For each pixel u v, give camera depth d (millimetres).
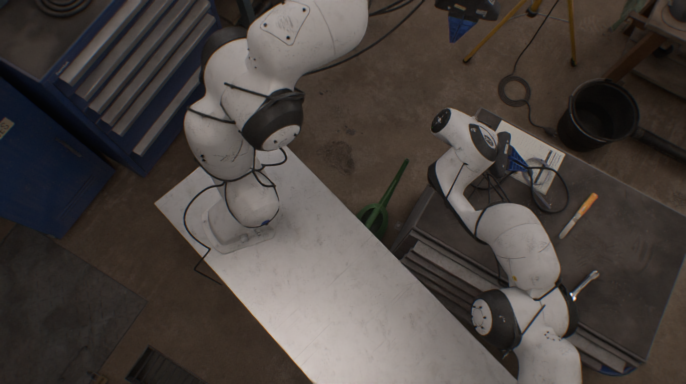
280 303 1355
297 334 1333
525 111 2509
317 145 2404
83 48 1463
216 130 822
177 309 2149
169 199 1427
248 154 934
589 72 2593
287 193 1448
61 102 1496
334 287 1374
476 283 1391
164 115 2039
